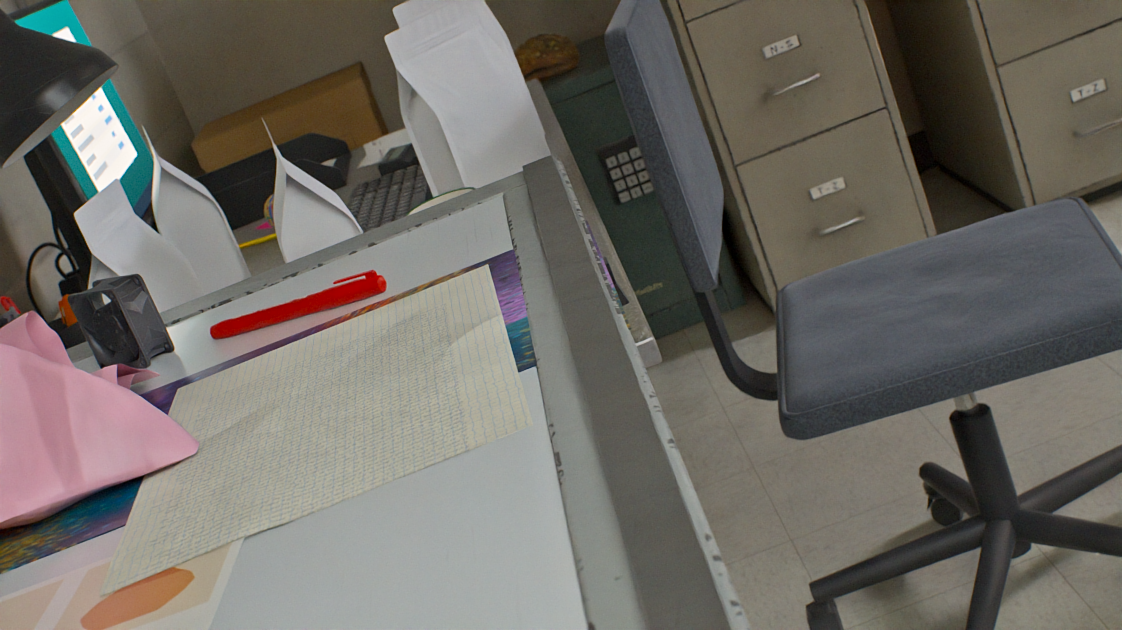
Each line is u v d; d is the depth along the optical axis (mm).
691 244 1783
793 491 2639
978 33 3206
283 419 850
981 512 2059
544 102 2530
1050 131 3273
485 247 1042
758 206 3289
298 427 828
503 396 758
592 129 3429
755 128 3243
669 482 589
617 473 614
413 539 641
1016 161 3286
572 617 531
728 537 2573
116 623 671
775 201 3289
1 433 830
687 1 3161
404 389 821
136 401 854
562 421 695
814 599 2127
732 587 509
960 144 3649
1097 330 1732
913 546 2093
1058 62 3234
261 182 2475
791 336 2015
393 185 2225
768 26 3188
